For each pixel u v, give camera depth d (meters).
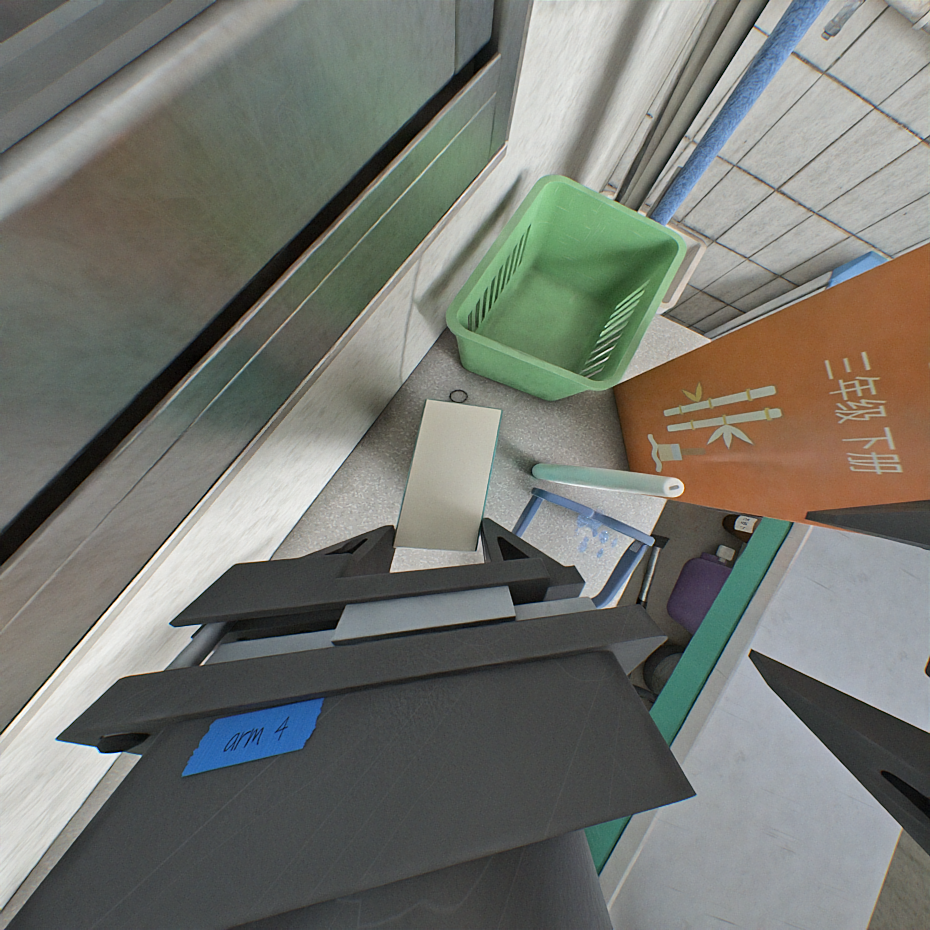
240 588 0.055
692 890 0.216
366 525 0.234
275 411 0.124
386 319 0.160
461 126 0.119
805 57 0.470
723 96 0.541
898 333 0.107
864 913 0.239
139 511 0.092
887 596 0.283
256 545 0.186
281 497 0.177
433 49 0.091
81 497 0.074
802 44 0.460
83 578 0.089
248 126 0.063
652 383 0.235
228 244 0.073
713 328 1.097
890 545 0.292
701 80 0.213
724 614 0.282
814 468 0.138
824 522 0.077
